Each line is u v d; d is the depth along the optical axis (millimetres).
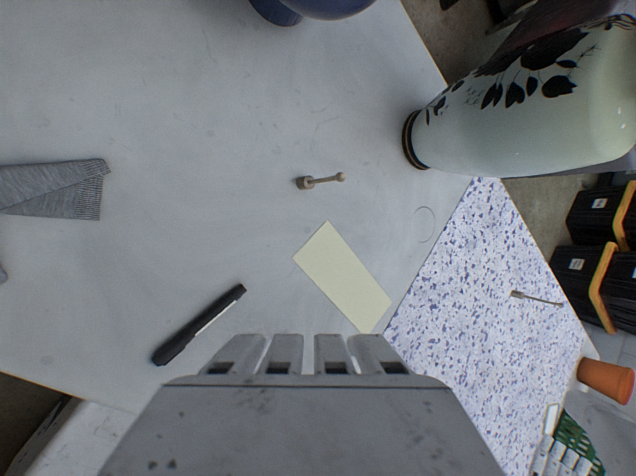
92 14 289
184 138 340
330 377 76
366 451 57
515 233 728
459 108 380
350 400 69
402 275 542
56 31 277
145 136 321
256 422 63
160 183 332
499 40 1825
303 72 407
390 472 53
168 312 349
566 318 932
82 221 300
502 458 803
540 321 842
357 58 449
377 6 459
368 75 462
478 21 1707
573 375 1011
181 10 327
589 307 2285
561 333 924
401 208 525
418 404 68
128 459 55
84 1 285
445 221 590
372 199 490
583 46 275
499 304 721
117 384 329
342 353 108
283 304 424
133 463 54
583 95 274
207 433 60
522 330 792
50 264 291
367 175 480
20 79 268
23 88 270
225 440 59
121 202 315
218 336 381
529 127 316
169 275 345
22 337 285
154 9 314
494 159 369
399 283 540
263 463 54
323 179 358
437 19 1539
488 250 674
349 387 73
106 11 294
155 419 63
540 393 887
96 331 315
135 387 338
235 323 391
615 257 2136
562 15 1114
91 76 293
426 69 525
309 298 446
